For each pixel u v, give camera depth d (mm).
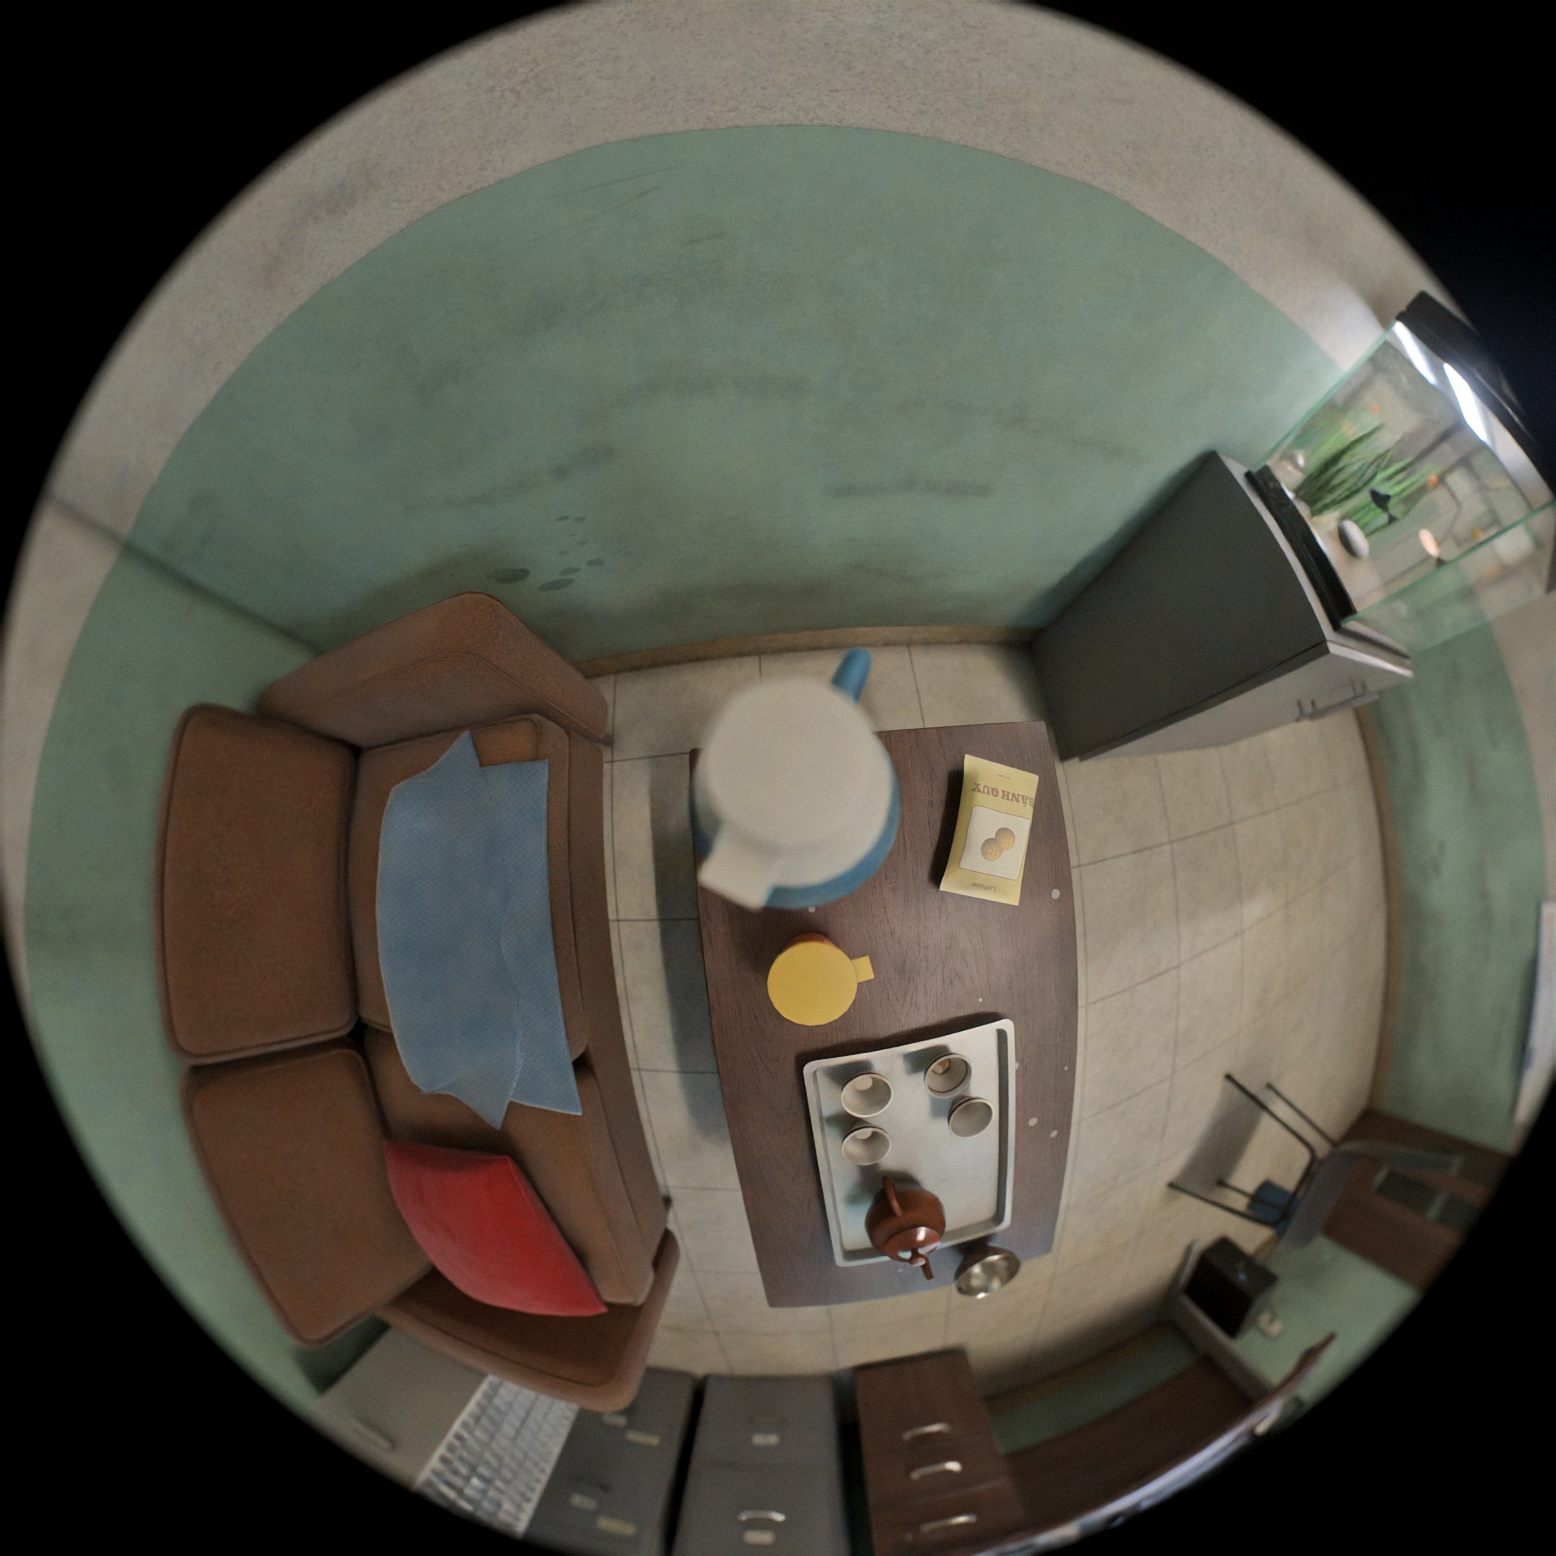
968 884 444
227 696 306
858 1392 391
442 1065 370
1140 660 628
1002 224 133
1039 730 510
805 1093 412
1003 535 609
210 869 200
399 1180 254
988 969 445
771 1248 348
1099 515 523
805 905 220
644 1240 462
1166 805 942
